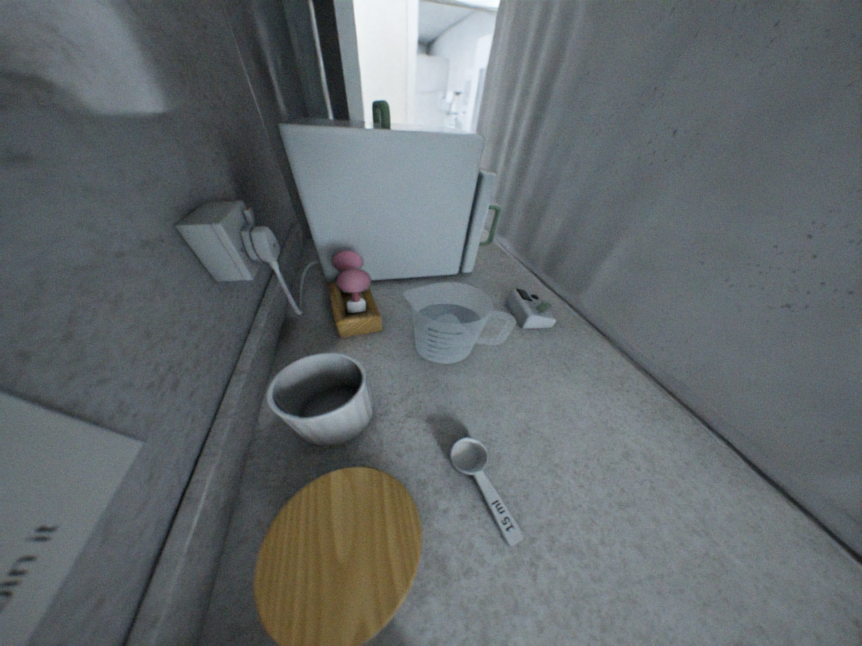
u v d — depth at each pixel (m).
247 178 0.436
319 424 0.237
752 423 0.332
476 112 3.188
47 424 0.128
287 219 0.645
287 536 0.189
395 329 0.451
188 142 0.288
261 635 0.186
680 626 0.200
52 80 0.159
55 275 0.146
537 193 0.660
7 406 0.115
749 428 0.336
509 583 0.214
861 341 0.248
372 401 0.315
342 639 0.154
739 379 0.339
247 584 0.205
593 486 0.274
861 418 0.256
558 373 0.394
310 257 0.643
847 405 0.263
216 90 0.373
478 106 3.125
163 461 0.196
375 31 1.972
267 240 0.302
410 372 0.379
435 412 0.331
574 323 0.493
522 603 0.205
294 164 0.363
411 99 2.318
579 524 0.248
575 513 0.254
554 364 0.408
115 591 0.152
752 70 0.287
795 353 0.290
